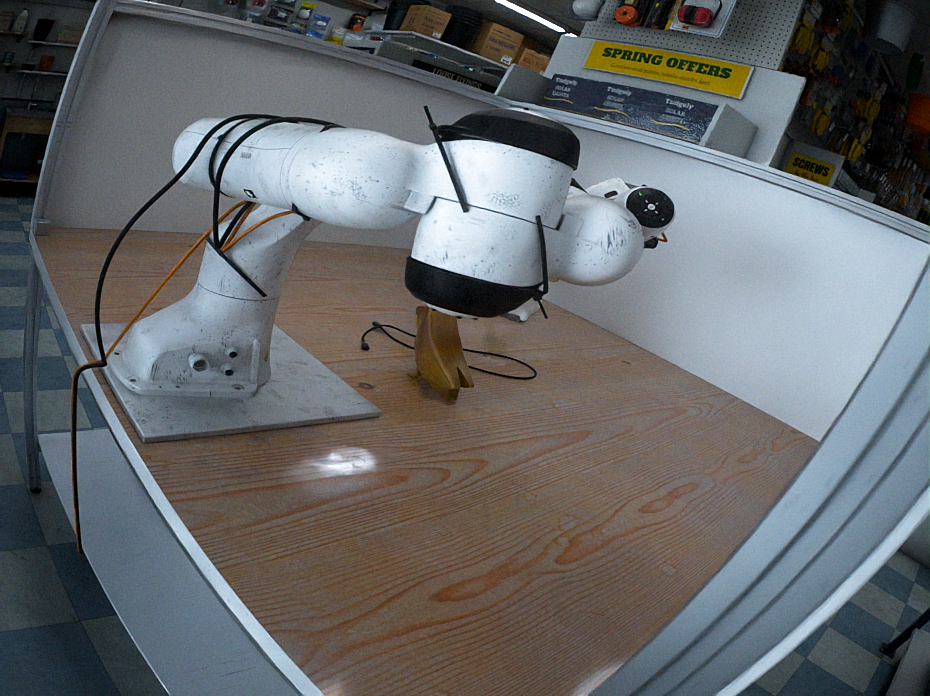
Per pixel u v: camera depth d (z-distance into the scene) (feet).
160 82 3.872
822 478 0.565
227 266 2.333
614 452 3.146
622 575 2.116
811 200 4.259
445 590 1.806
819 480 0.568
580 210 1.760
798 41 6.482
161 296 3.369
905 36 5.950
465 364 3.200
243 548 1.712
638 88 6.620
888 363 0.517
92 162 3.909
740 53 6.010
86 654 3.477
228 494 1.937
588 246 1.754
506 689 1.446
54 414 6.180
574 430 3.276
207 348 2.396
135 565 3.822
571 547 2.219
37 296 4.060
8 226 11.585
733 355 4.821
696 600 0.661
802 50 6.683
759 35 5.797
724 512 2.807
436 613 1.691
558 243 1.747
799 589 0.575
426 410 3.006
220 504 1.873
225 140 1.991
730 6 5.432
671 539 2.448
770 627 0.594
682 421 3.885
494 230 1.582
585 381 4.088
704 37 6.282
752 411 4.559
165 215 4.592
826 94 8.261
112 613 3.984
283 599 1.562
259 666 3.355
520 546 2.145
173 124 4.164
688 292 5.063
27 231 11.645
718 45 6.179
